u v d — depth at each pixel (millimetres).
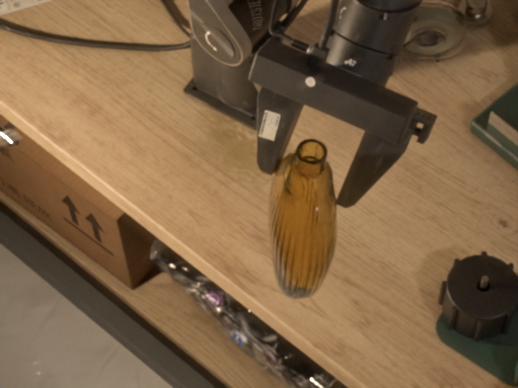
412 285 1280
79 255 1960
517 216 1315
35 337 2136
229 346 1882
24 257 1991
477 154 1352
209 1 1232
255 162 1352
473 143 1358
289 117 1096
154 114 1384
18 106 1392
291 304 1272
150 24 1442
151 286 1932
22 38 1436
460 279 1230
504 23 1433
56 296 2171
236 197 1332
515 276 1231
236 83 1341
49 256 1980
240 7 1260
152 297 1923
